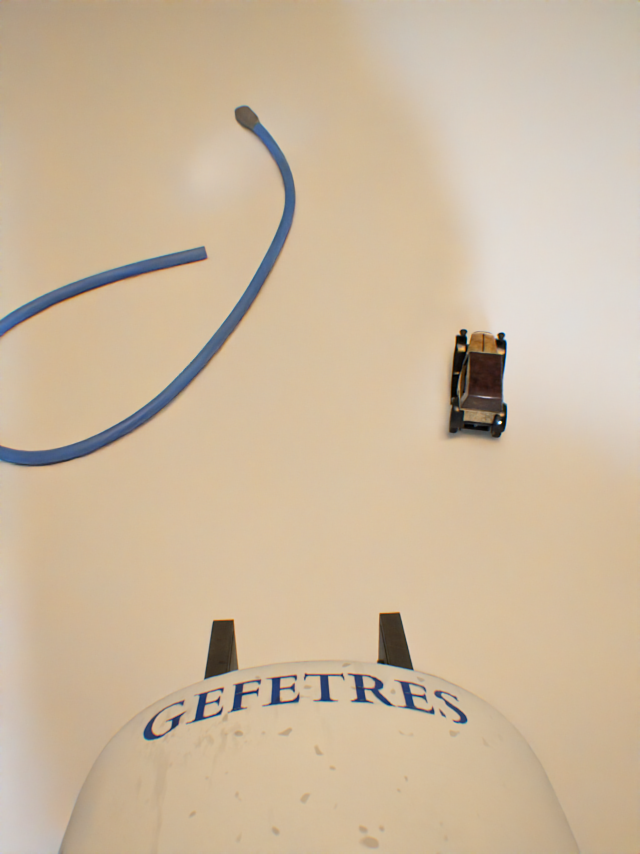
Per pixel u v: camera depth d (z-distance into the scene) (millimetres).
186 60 502
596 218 374
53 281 366
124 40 525
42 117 465
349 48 500
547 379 310
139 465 294
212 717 90
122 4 563
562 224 373
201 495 284
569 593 251
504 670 236
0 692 241
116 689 239
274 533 272
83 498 286
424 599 253
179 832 76
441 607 251
